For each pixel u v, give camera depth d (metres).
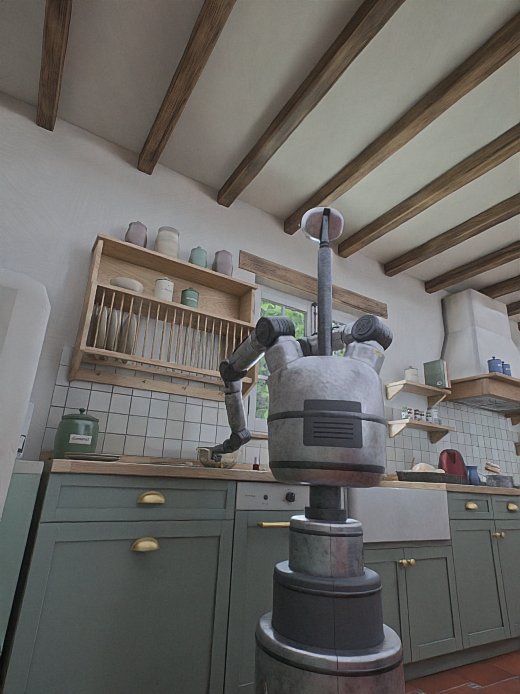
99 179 2.337
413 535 2.056
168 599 1.409
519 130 2.173
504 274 3.697
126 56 1.944
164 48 1.898
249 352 1.511
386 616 1.892
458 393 3.308
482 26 1.755
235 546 1.575
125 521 1.395
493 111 2.132
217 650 1.448
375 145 2.310
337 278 3.231
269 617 1.170
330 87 1.926
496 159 2.285
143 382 2.148
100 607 1.298
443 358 3.677
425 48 1.846
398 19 1.739
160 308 2.141
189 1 1.711
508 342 3.826
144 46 1.895
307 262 3.092
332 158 2.473
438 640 2.026
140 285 2.068
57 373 1.958
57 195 2.184
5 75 2.076
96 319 2.009
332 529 1.097
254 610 1.563
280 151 2.440
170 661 1.368
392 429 3.070
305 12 1.728
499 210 2.766
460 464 2.827
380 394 1.204
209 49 1.776
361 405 1.125
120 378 2.089
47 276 2.053
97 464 1.362
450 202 2.805
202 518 1.533
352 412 1.109
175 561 1.451
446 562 2.189
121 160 2.444
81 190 2.263
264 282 2.897
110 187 2.362
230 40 1.849
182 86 1.947
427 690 1.866
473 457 3.600
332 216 1.491
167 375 2.198
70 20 1.810
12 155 2.111
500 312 3.913
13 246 2.004
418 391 3.283
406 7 1.697
